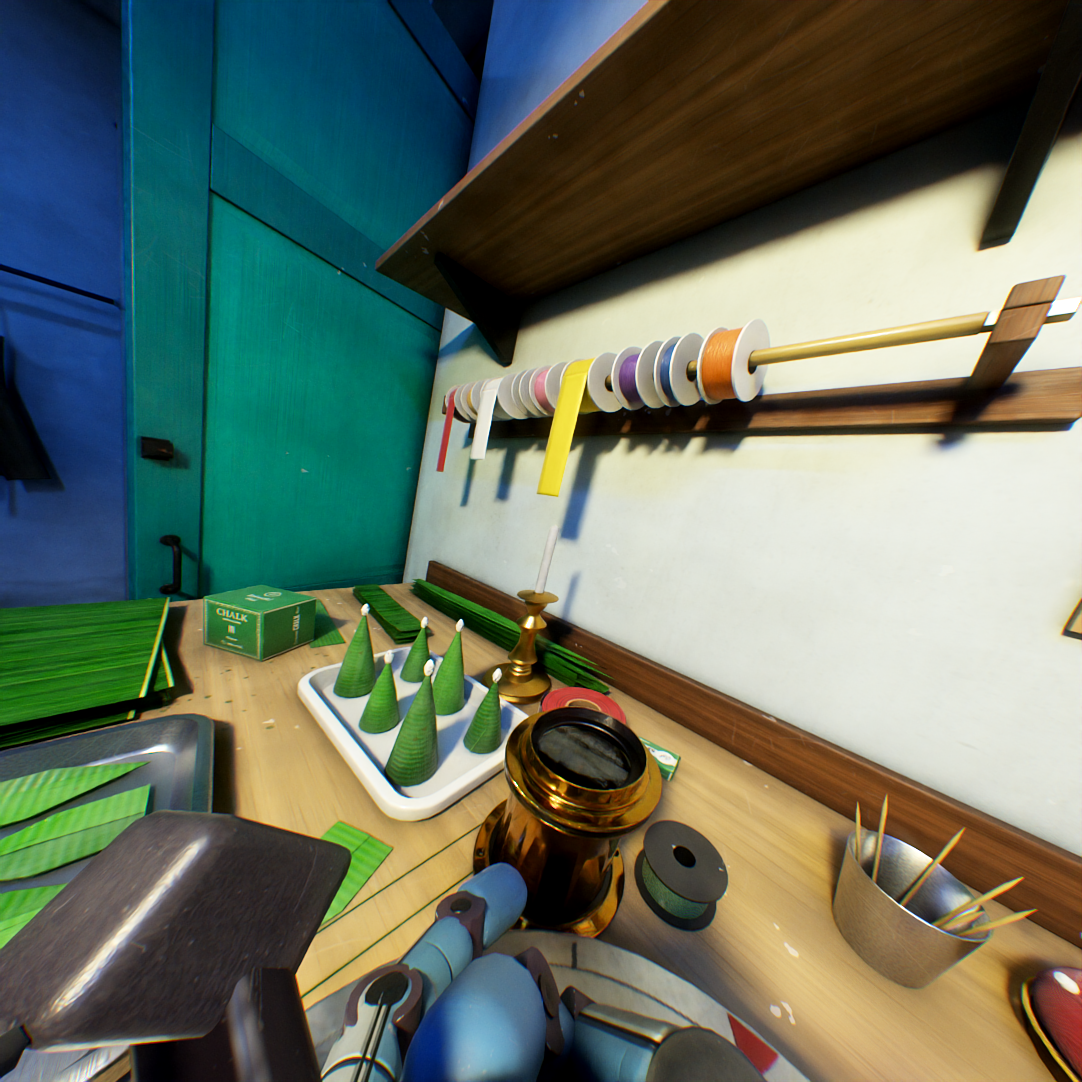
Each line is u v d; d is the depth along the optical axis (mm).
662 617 442
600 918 205
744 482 379
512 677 428
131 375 487
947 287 280
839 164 316
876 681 306
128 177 440
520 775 199
